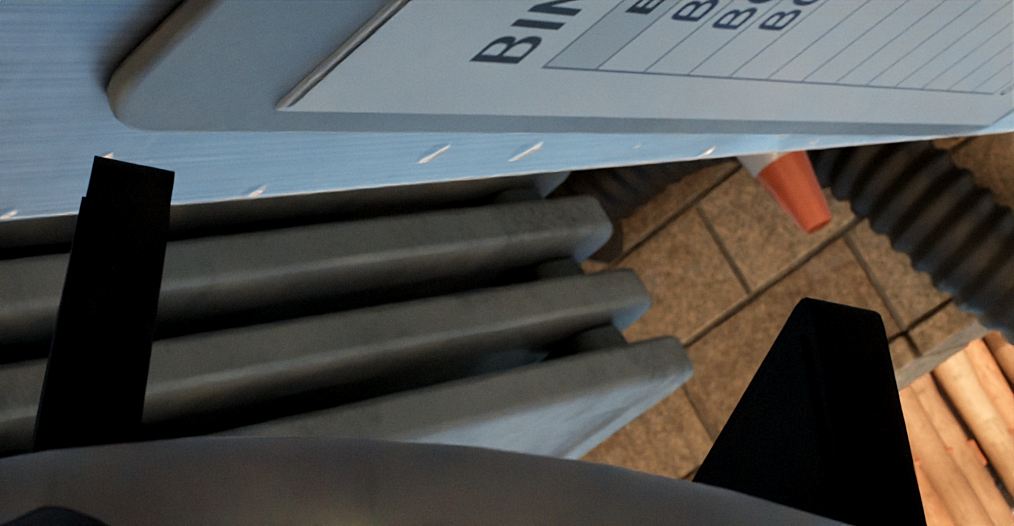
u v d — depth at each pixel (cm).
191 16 23.9
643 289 238.7
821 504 9.8
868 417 10.0
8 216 27.1
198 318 195.1
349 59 26.7
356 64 27.0
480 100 30.6
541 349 234.6
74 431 8.4
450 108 30.2
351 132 29.6
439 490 7.0
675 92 35.0
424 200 227.7
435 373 219.4
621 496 7.2
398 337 201.1
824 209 259.3
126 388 8.7
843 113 42.0
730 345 325.3
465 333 209.5
